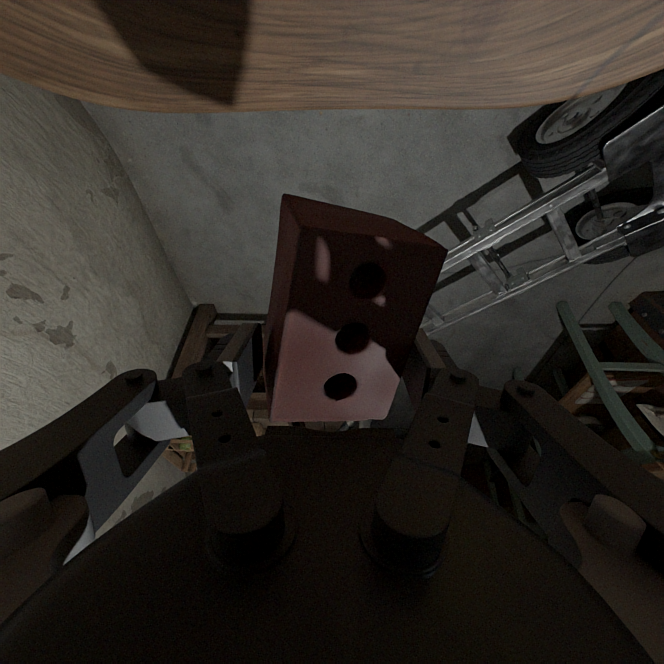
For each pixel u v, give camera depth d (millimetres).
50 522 64
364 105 266
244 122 1041
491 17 231
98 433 75
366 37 234
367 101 263
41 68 268
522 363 2049
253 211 1291
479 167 1132
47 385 887
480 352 1971
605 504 63
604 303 1622
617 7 239
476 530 57
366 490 65
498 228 1016
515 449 100
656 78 807
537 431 84
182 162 1144
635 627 56
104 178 1074
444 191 1206
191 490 63
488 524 59
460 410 80
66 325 936
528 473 94
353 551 53
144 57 251
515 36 237
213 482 55
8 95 889
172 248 1439
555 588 51
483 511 61
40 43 260
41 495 61
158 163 1147
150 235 1335
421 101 262
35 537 63
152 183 1206
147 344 1329
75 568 52
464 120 1018
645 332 1488
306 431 81
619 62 254
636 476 70
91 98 273
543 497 82
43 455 69
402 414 2654
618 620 51
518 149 981
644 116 831
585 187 896
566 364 2047
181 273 1551
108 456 79
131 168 1163
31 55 265
